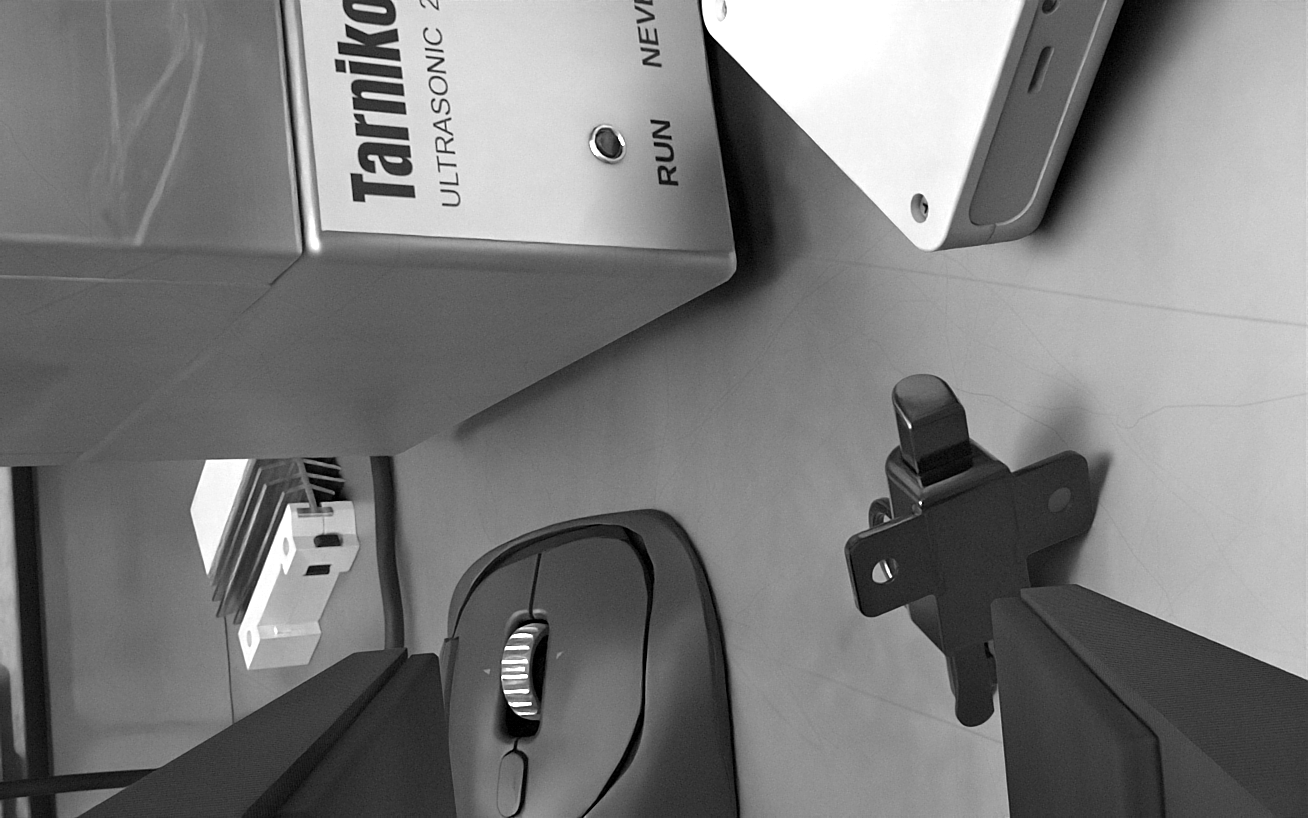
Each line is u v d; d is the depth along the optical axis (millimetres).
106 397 355
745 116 344
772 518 337
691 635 351
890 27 263
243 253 271
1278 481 233
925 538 253
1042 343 272
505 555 387
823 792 323
